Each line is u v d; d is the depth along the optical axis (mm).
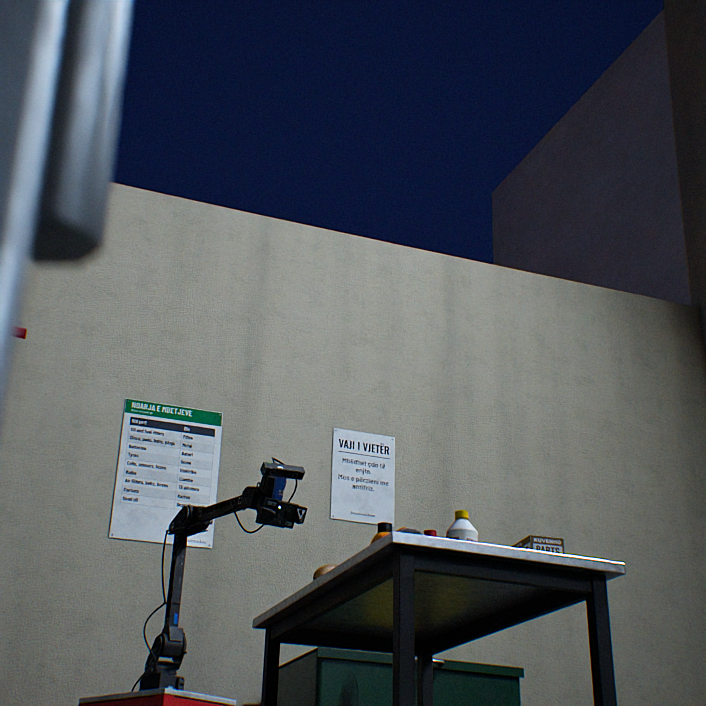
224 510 3474
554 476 5476
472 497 5273
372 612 2984
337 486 5048
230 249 5324
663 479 5693
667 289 6520
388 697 4114
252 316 5229
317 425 5133
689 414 5907
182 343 5054
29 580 4451
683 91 6739
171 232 5248
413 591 2366
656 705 5201
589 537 5414
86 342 4899
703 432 5894
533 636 5114
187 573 4672
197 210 5342
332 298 5419
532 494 5394
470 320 5653
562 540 2593
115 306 5010
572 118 7956
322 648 4085
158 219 5251
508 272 5852
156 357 4985
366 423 5226
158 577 4625
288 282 5367
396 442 5243
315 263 5460
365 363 5346
